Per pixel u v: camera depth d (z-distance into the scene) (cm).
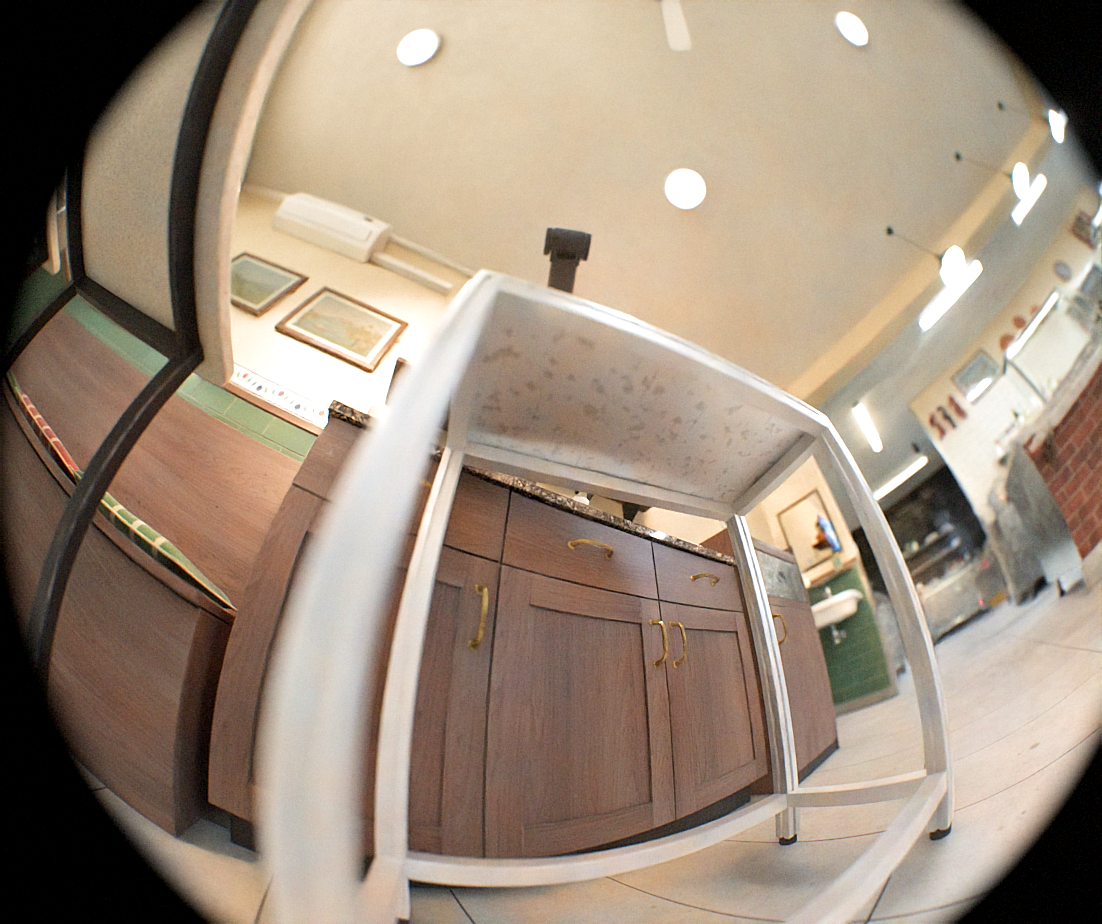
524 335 51.0
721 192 173.1
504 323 49.3
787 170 151.2
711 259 212.0
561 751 48.1
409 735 31.8
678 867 32.0
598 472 76.1
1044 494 50.7
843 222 170.0
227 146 10.3
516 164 162.8
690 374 52.2
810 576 223.8
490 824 32.2
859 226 168.3
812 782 57.7
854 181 141.7
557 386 58.6
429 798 31.3
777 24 62.6
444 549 60.0
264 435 80.7
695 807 49.4
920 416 281.9
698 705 70.8
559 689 56.5
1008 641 59.4
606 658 66.5
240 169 14.2
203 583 31.3
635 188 176.7
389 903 8.3
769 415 63.4
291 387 95.6
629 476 77.3
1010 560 122.5
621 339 47.8
